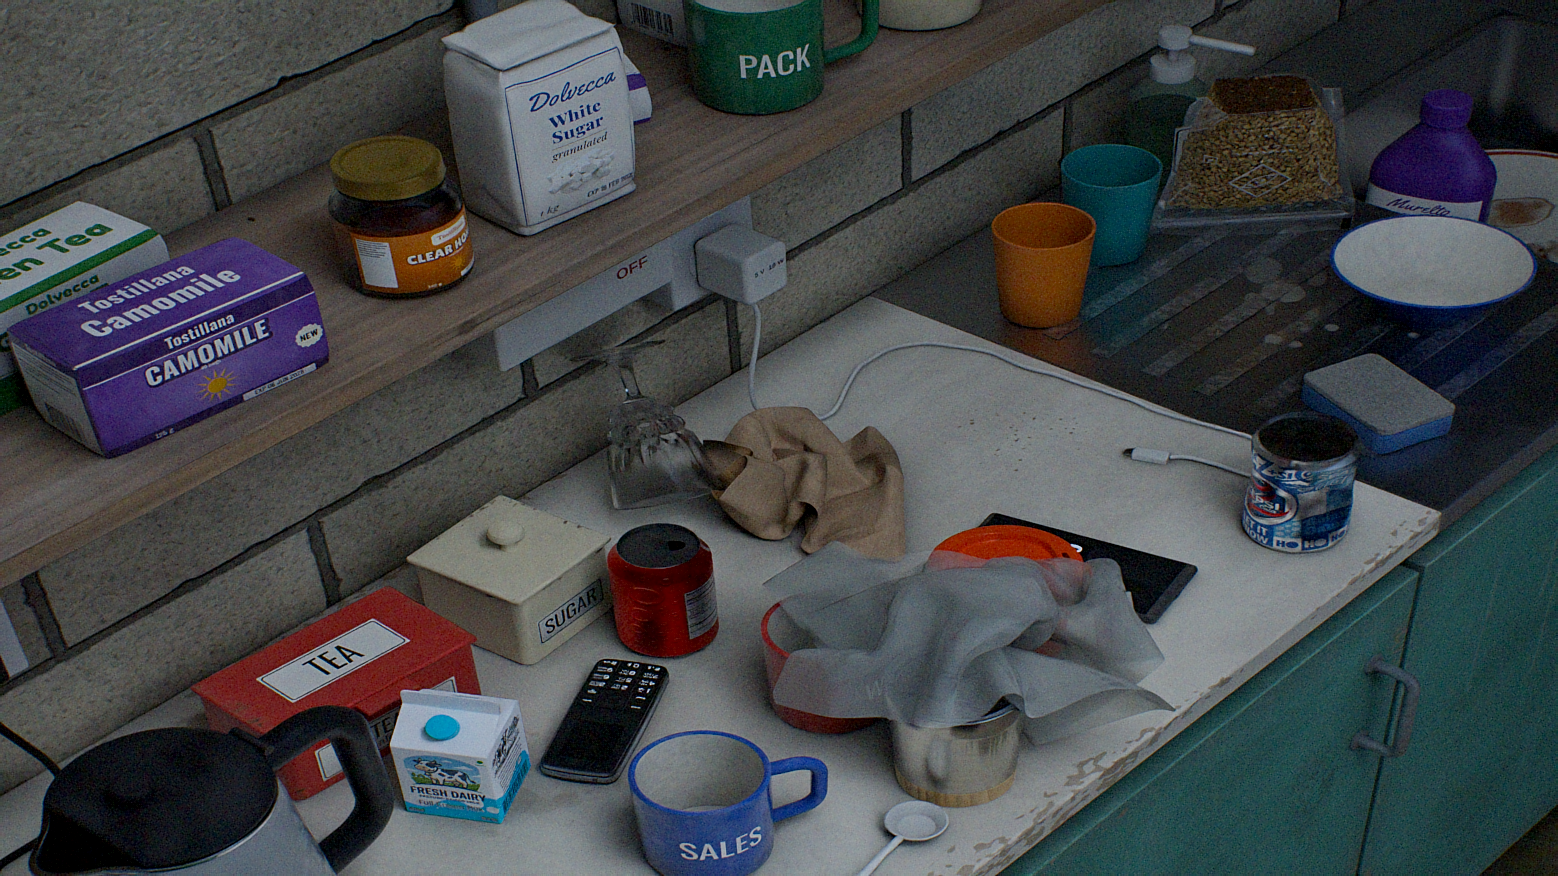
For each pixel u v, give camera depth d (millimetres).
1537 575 2223
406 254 1499
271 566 1839
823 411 2074
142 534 1727
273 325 1433
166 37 1515
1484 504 2065
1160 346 2129
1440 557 2019
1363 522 1943
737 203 1938
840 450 1984
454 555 1826
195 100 1556
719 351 2093
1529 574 2205
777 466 1921
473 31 1515
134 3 1486
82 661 1753
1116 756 1757
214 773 1488
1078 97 2278
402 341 1496
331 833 1642
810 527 1932
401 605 1792
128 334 1388
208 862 1454
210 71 1553
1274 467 1853
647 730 1792
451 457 1918
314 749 1721
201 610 1811
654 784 1685
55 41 1461
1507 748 2451
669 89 1714
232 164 1605
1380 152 2346
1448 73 2516
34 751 1680
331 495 1844
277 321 1433
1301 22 2496
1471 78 2560
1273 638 1846
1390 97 2453
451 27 1677
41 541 1365
